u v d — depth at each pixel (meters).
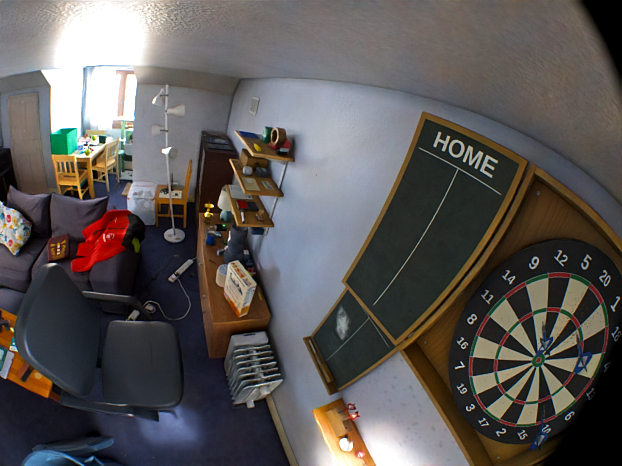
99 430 0.707
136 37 0.527
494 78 0.154
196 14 0.314
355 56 0.386
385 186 0.623
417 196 0.418
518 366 0.153
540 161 0.198
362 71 0.497
